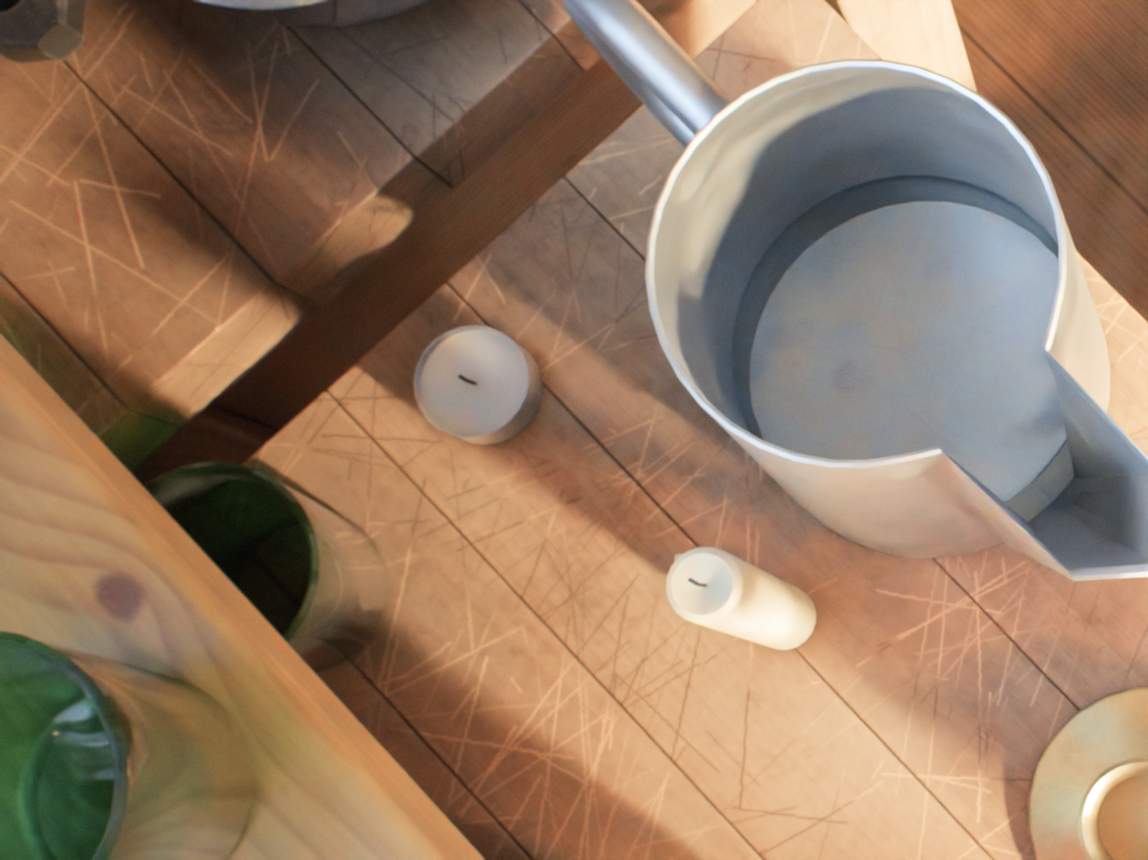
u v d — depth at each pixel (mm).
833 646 624
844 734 619
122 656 452
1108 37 1493
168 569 455
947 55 961
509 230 647
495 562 630
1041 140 1482
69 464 459
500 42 636
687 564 518
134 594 454
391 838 444
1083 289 536
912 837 614
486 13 638
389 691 625
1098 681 620
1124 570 474
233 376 652
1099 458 546
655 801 617
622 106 777
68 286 627
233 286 626
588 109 758
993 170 565
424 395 627
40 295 627
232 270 627
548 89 661
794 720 620
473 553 631
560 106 740
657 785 618
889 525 564
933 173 594
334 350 754
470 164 660
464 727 623
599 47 557
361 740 458
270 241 628
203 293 626
